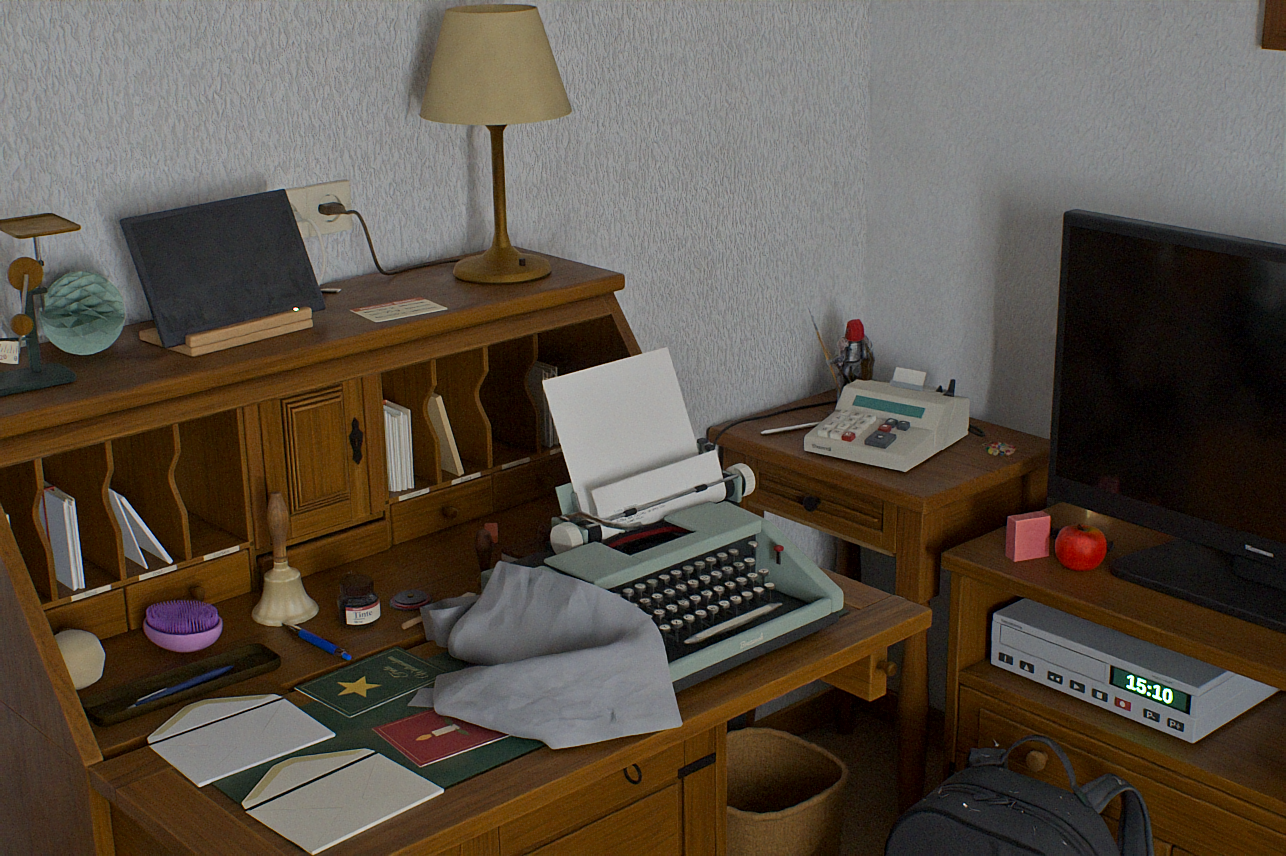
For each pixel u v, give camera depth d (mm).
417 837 1778
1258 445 2547
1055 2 2924
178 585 2263
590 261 2899
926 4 3116
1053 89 2965
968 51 3074
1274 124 2691
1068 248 2709
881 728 3556
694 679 2051
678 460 2345
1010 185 3073
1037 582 2678
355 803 1833
